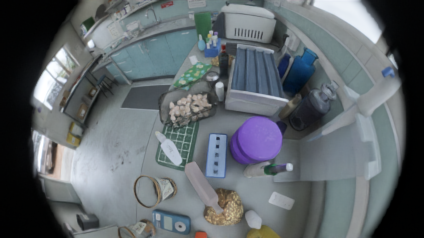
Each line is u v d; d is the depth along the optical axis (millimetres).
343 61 146
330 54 193
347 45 107
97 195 884
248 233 213
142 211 244
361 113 69
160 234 212
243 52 367
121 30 1041
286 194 260
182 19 1064
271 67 327
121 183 1039
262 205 254
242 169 303
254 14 411
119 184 1030
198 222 240
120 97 1702
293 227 205
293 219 219
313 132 308
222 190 269
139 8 724
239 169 304
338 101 199
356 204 65
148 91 1665
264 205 254
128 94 1700
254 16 423
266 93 278
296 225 206
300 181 270
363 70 83
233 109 359
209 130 357
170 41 1039
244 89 282
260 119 201
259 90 271
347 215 78
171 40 1027
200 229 230
